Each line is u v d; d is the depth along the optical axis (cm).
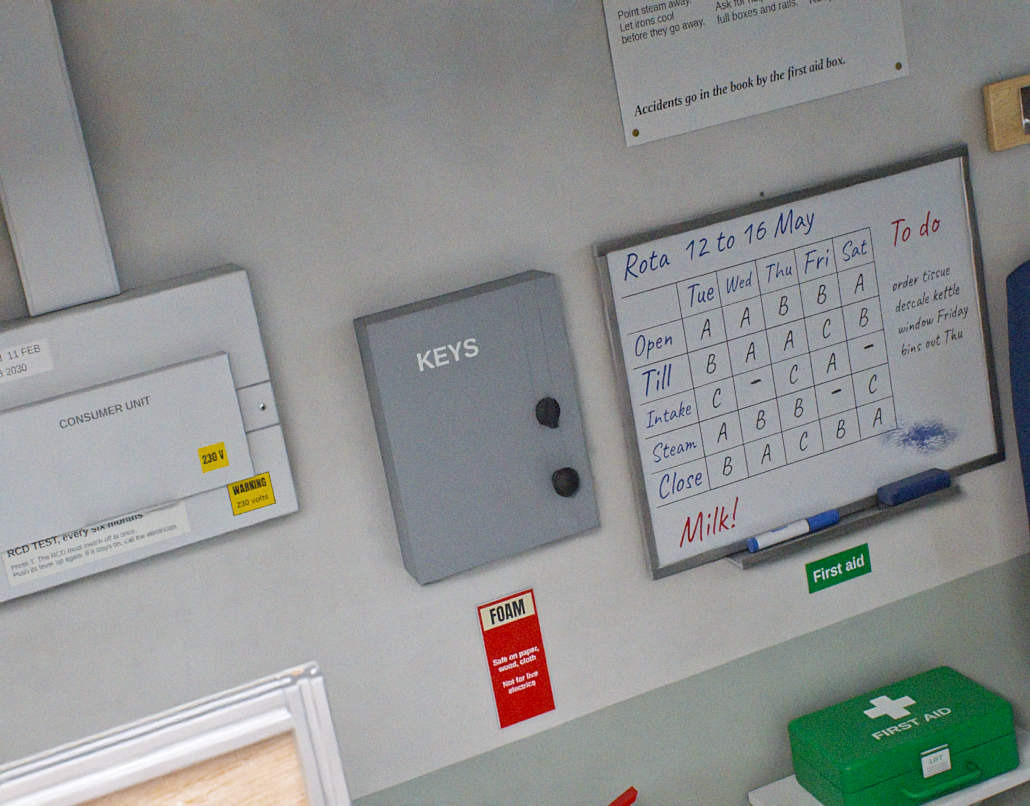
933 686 212.7
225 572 185.4
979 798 202.5
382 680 194.0
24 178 167.6
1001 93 209.5
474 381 184.9
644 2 192.5
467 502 186.8
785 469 207.8
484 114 187.9
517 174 190.4
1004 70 211.3
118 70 173.2
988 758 203.2
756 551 206.0
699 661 208.7
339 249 184.4
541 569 199.1
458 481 186.0
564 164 192.2
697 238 198.7
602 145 193.5
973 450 217.4
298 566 188.3
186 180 177.3
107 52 172.5
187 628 184.8
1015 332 210.9
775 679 213.1
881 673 218.7
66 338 166.3
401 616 193.6
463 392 184.6
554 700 202.1
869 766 197.9
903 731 202.6
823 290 205.8
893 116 206.6
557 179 192.2
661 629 206.1
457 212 188.5
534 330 186.5
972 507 219.8
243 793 116.3
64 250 170.1
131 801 113.6
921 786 200.8
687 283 199.1
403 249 187.0
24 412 163.1
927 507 217.3
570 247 194.0
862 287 207.7
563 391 188.8
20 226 168.2
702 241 199.0
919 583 218.7
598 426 198.8
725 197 200.1
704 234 198.9
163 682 184.8
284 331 183.6
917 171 208.0
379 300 186.9
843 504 211.5
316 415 186.3
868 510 211.8
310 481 187.3
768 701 213.2
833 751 201.5
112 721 183.5
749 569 209.2
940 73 208.0
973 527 220.4
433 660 195.9
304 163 181.5
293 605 188.8
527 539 190.1
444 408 184.1
